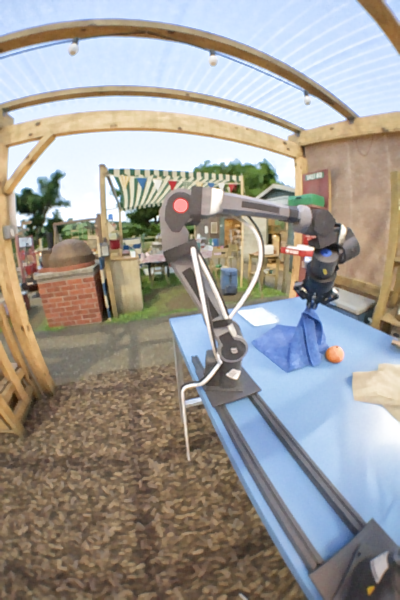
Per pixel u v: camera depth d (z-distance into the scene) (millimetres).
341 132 897
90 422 1003
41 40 237
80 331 2238
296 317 796
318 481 173
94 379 1424
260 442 284
